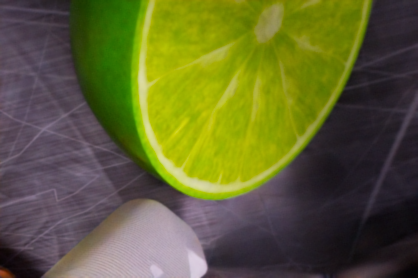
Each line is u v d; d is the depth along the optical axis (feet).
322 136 0.569
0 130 0.566
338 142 0.572
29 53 0.522
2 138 0.571
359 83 0.537
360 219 0.626
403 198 0.610
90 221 0.629
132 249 0.192
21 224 0.632
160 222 0.215
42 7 0.498
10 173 0.594
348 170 0.591
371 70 0.530
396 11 0.499
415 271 0.539
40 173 0.594
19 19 0.504
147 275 0.188
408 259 0.547
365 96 0.544
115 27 0.358
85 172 0.593
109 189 0.605
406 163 0.586
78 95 0.545
